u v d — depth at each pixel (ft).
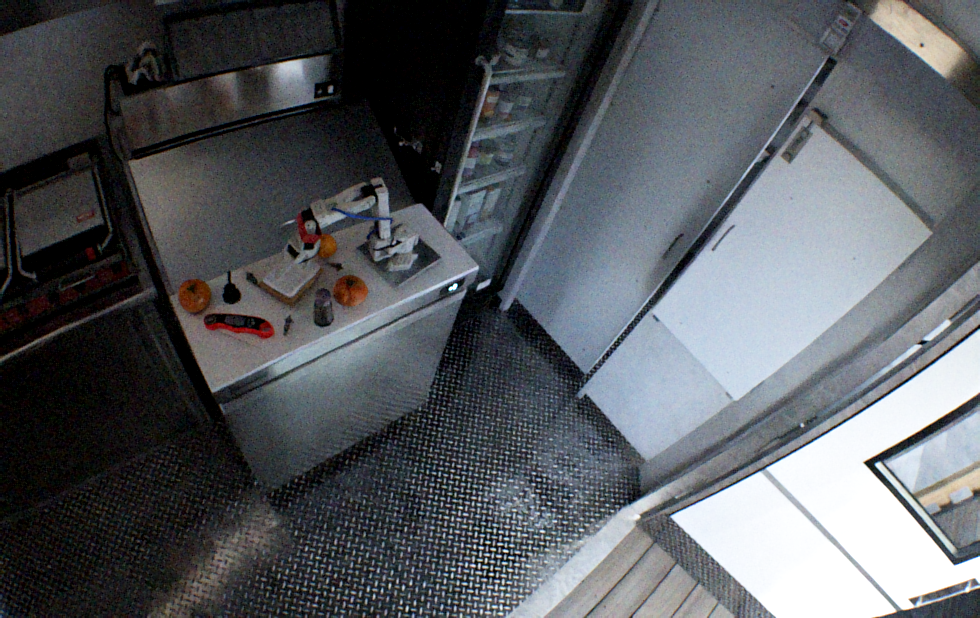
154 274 5.285
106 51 3.096
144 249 4.922
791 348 4.165
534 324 8.093
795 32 3.422
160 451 5.390
